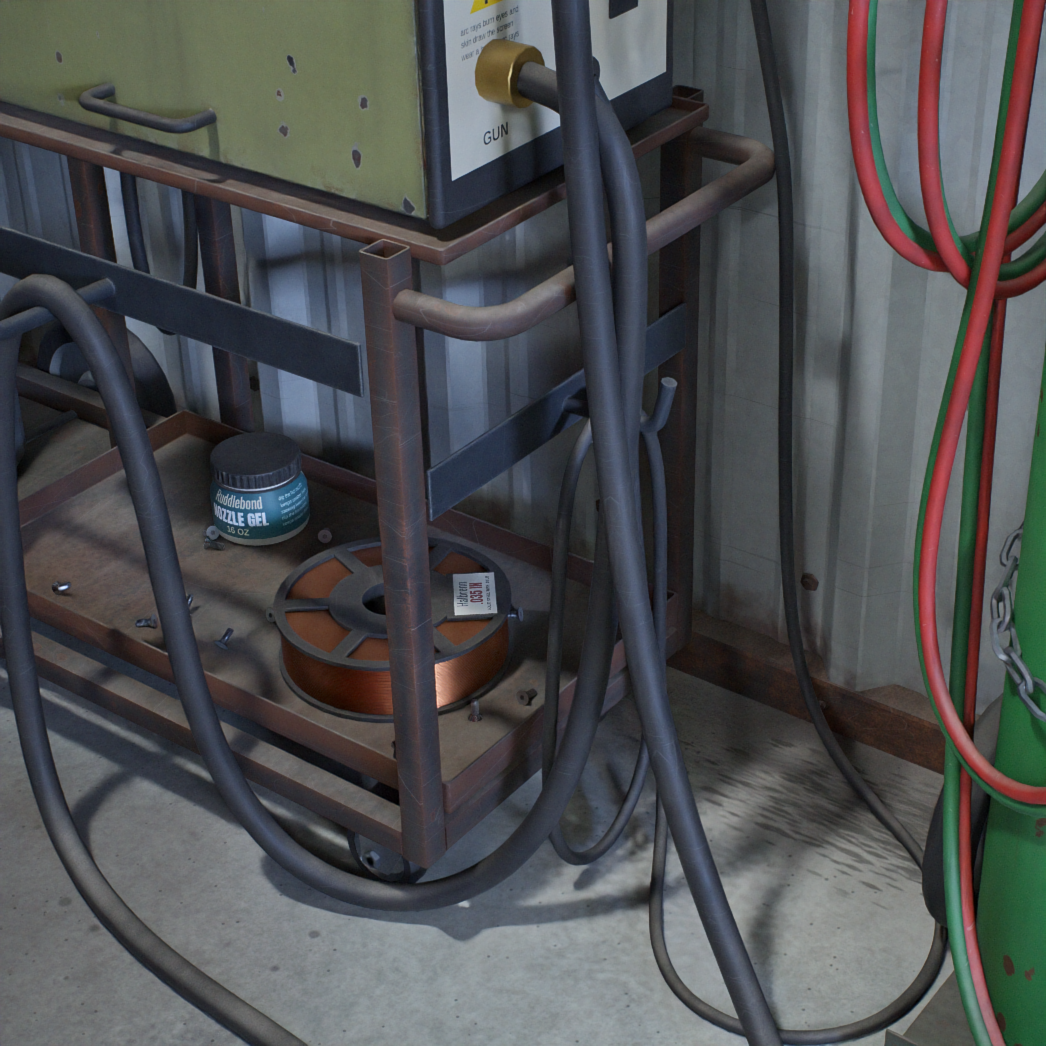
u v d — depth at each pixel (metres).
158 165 1.450
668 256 1.593
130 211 1.875
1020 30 1.114
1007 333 1.585
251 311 1.378
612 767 1.803
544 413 1.480
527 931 1.626
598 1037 1.526
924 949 1.597
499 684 1.681
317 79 1.320
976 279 1.207
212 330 1.413
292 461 1.855
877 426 1.666
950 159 1.549
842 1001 1.551
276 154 1.374
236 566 1.849
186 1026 1.548
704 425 1.815
